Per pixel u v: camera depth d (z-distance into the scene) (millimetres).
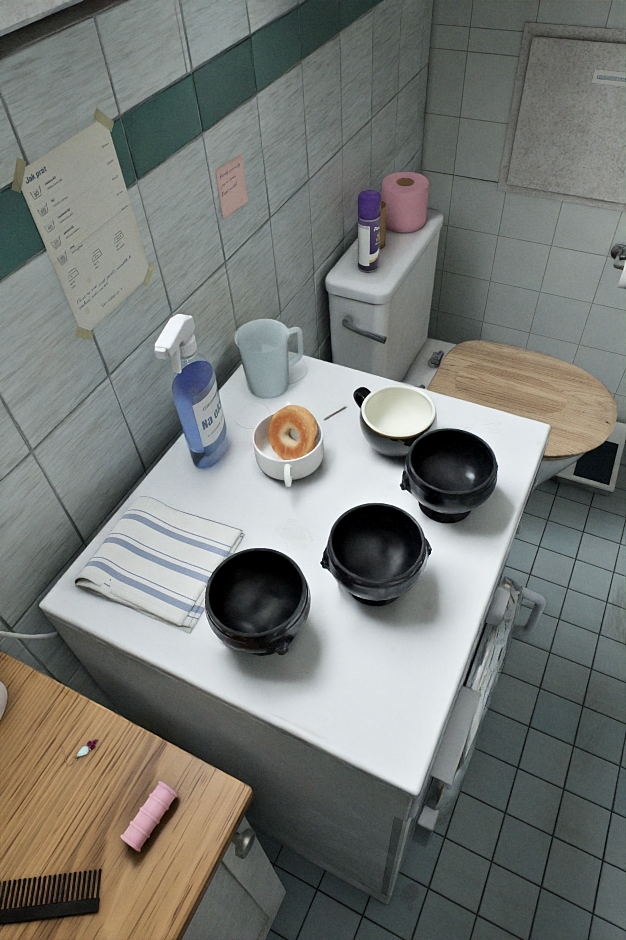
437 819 997
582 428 1531
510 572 1809
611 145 1545
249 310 1184
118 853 656
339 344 1524
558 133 1579
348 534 837
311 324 1460
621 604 1728
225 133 955
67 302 778
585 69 1462
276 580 806
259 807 1173
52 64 659
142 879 640
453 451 919
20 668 792
